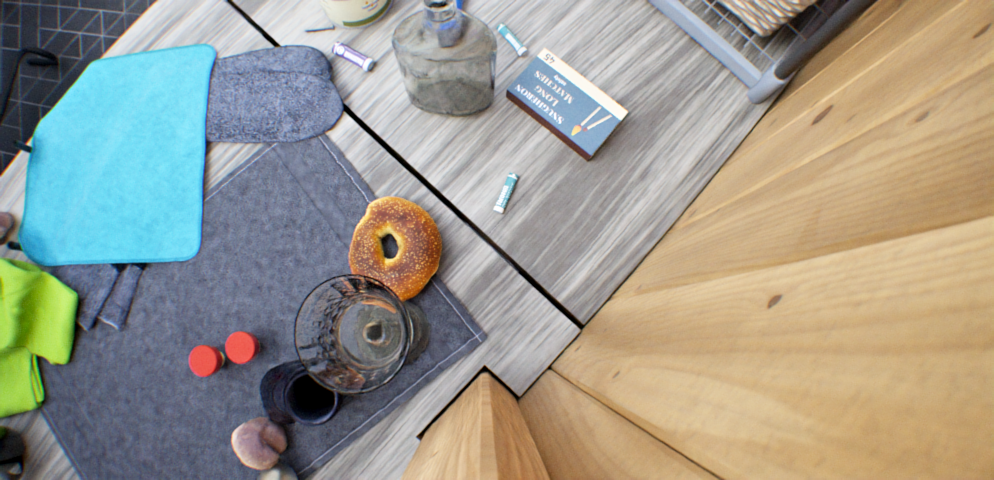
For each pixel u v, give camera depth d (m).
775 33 0.649
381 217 0.571
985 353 0.091
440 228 0.597
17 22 1.608
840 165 0.261
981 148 0.143
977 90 0.170
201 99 0.601
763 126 0.579
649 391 0.262
